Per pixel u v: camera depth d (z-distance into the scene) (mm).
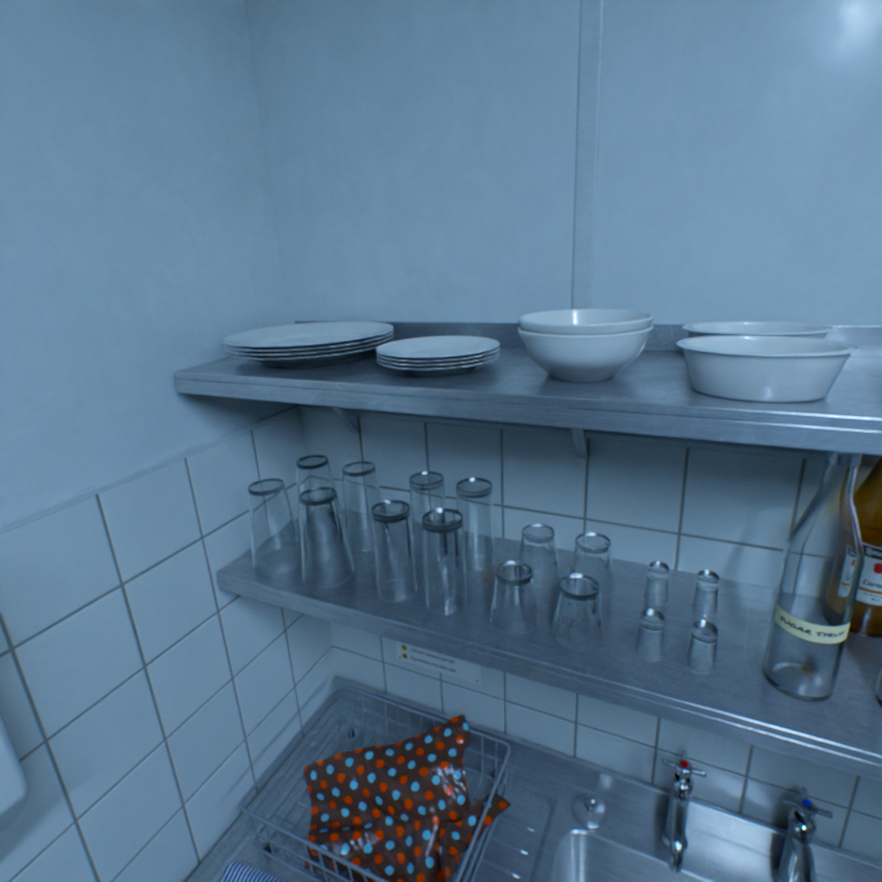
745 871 945
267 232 1023
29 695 717
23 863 730
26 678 710
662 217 758
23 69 646
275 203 1022
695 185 730
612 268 807
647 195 758
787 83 658
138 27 764
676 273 773
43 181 676
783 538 816
